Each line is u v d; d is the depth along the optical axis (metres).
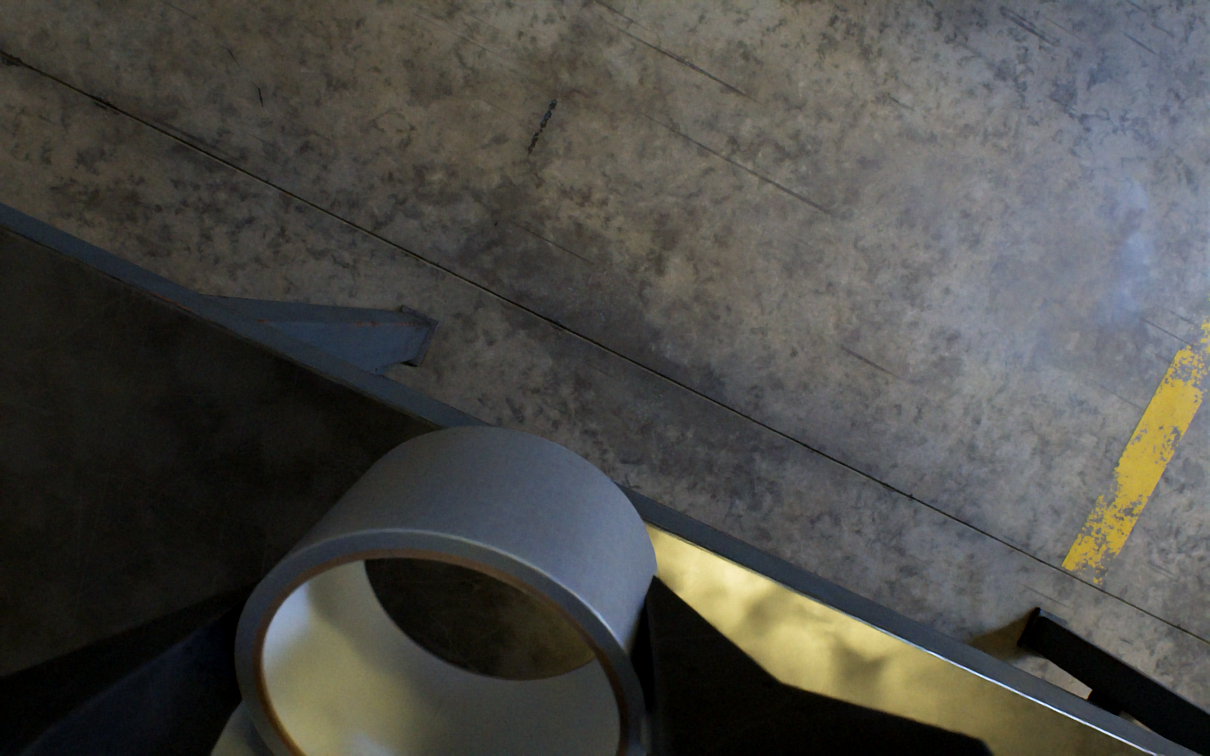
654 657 0.092
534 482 0.111
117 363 0.246
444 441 0.122
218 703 0.105
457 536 0.093
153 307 0.245
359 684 0.133
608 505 0.120
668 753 0.071
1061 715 0.296
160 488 0.252
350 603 0.137
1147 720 1.007
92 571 0.253
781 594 0.279
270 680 0.111
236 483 0.254
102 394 0.247
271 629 0.106
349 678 0.131
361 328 0.711
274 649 0.111
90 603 0.254
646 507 0.296
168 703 0.093
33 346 0.243
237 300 0.498
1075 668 1.149
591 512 0.114
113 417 0.248
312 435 0.255
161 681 0.092
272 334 0.276
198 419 0.251
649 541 0.131
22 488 0.248
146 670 0.089
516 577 0.094
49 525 0.250
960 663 0.291
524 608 0.270
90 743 0.080
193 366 0.248
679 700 0.081
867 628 0.284
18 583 0.251
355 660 0.135
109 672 0.087
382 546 0.095
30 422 0.246
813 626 0.281
